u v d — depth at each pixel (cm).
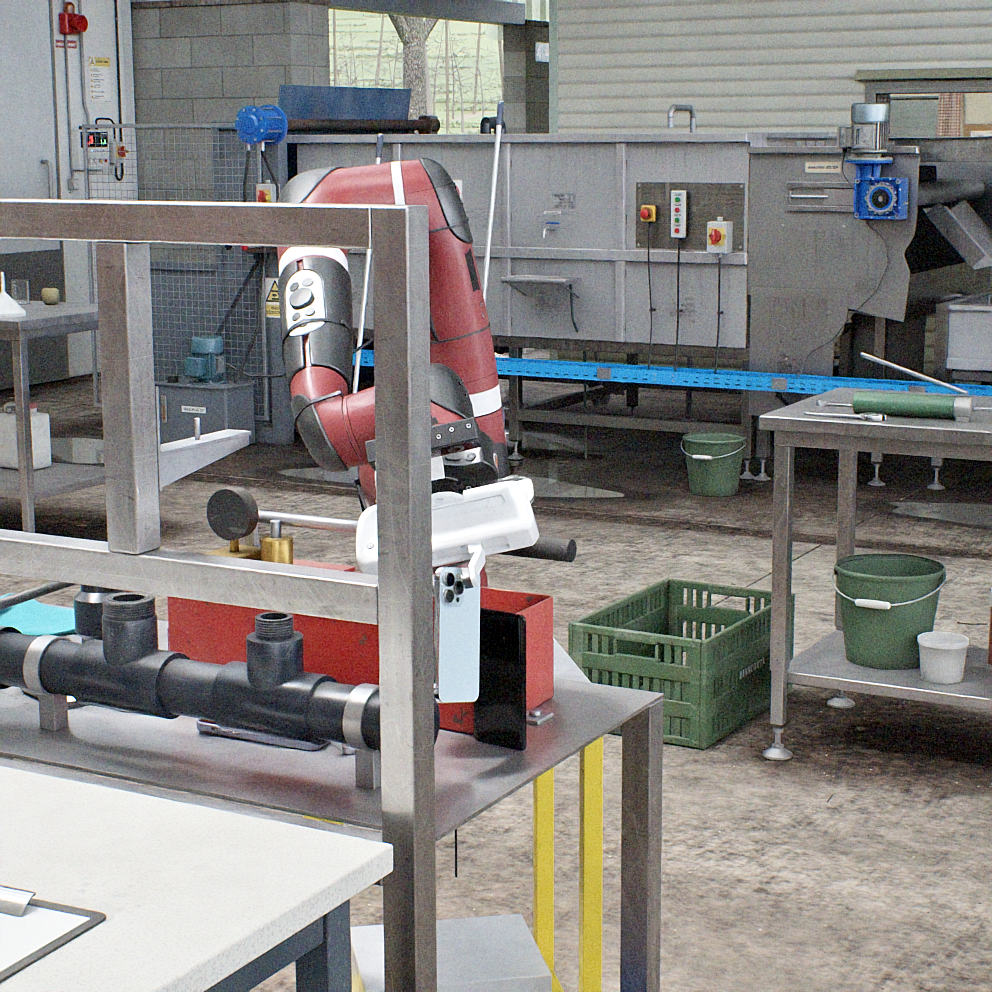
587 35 1271.4
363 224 178.5
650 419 898.2
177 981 154.7
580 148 891.8
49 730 225.3
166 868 177.4
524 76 1520.7
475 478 217.0
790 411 478.5
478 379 255.7
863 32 1183.8
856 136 812.8
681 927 384.9
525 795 462.0
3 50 1170.2
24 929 162.9
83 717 230.3
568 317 908.9
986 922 386.5
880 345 850.1
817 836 434.1
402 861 188.1
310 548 738.3
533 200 907.8
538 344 919.5
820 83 1201.6
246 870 176.9
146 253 195.3
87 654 219.0
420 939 189.4
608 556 721.7
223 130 989.8
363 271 959.6
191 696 211.7
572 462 927.5
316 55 1263.9
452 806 199.2
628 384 1041.5
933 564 498.8
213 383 970.1
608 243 892.8
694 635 607.8
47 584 245.3
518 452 937.8
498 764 212.3
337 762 213.3
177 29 1278.2
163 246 1312.9
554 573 694.3
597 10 1266.0
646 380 874.4
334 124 1001.8
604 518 794.3
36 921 164.5
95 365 1035.3
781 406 864.1
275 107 951.9
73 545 202.9
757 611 519.7
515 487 212.5
